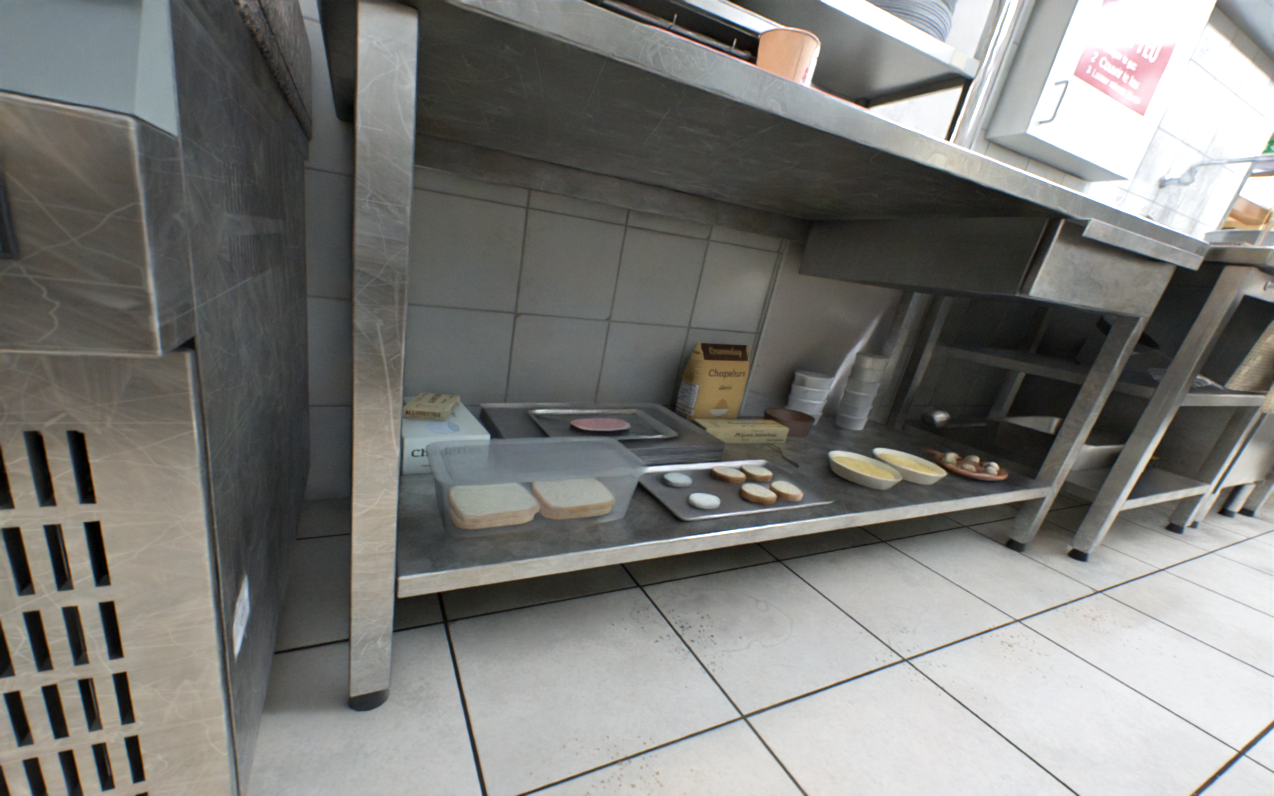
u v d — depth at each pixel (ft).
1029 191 2.380
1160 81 5.049
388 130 1.329
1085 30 4.356
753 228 3.904
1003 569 3.813
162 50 0.730
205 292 0.939
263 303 1.533
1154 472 4.962
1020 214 2.733
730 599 3.002
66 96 0.614
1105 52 4.560
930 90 3.543
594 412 3.752
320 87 2.679
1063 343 6.069
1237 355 4.872
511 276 3.459
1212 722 2.551
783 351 4.771
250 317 1.345
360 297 1.447
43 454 1.086
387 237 1.419
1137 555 4.382
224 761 1.167
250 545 1.379
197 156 0.883
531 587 2.863
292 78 1.844
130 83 0.644
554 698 2.164
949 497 3.380
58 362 0.789
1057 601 3.474
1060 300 2.893
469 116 2.269
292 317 2.247
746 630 2.753
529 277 3.513
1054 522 4.862
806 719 2.234
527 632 2.519
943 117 4.529
